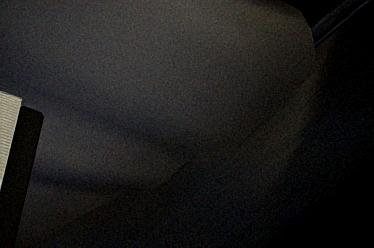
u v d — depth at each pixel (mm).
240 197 506
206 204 489
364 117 509
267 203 536
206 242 535
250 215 537
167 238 498
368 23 419
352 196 611
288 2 357
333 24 366
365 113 505
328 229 642
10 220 53
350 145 532
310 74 429
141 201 443
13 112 60
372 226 590
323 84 446
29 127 61
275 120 450
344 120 497
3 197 54
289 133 472
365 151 554
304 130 479
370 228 590
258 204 530
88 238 444
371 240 585
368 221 587
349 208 629
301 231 613
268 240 592
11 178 56
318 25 360
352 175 577
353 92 473
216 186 476
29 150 59
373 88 483
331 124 492
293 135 476
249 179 493
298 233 613
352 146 536
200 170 450
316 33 364
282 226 584
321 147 511
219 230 530
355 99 482
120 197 427
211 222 513
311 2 369
